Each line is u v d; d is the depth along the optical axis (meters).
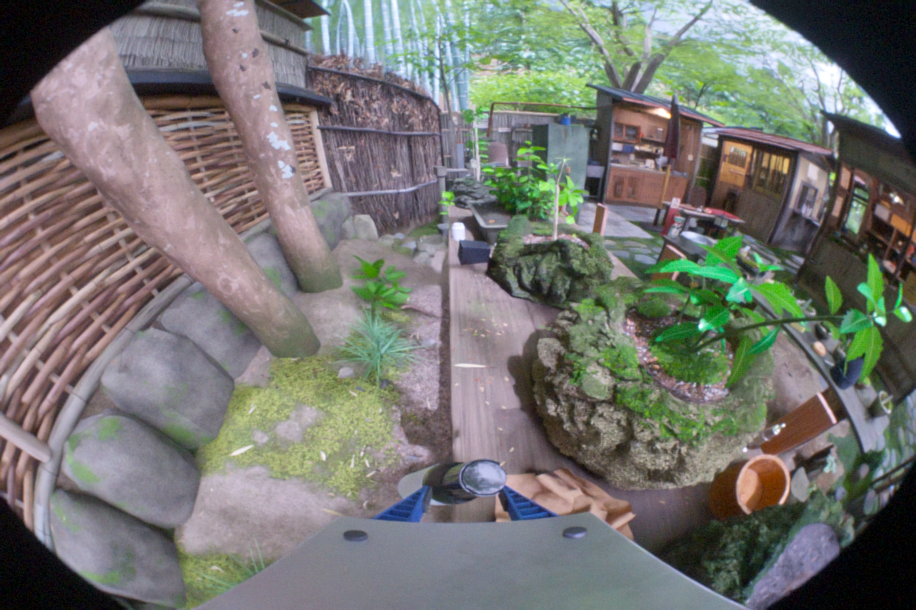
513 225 0.801
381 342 1.200
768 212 2.714
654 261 2.347
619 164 3.859
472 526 0.060
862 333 0.080
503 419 0.501
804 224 2.457
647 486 0.266
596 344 0.359
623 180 3.717
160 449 0.454
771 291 0.200
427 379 1.213
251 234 1.175
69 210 0.310
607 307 0.421
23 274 0.200
